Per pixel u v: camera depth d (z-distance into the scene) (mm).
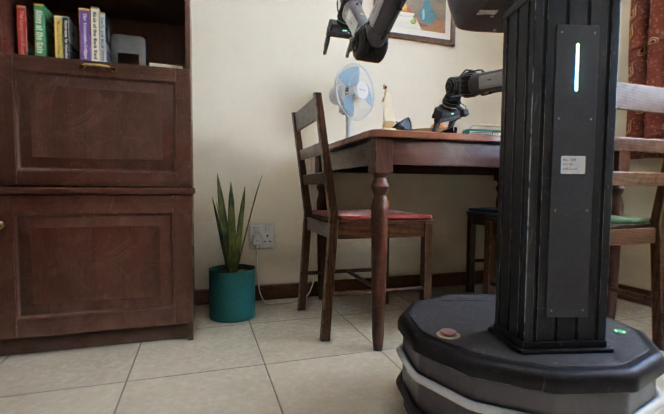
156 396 1069
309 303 1948
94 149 1399
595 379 659
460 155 1436
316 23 2020
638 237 1377
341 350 1382
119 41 1577
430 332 837
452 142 1423
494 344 774
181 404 1030
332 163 1814
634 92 1254
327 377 1183
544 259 730
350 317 1739
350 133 1908
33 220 1285
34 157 1347
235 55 1911
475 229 2166
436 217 2289
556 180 721
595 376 660
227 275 1647
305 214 1812
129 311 1380
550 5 704
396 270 2231
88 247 1332
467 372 719
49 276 1303
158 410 1002
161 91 1455
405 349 937
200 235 1908
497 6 855
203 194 1902
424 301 1069
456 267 2348
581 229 729
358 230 1480
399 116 2185
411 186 2231
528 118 722
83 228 1324
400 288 1544
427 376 815
